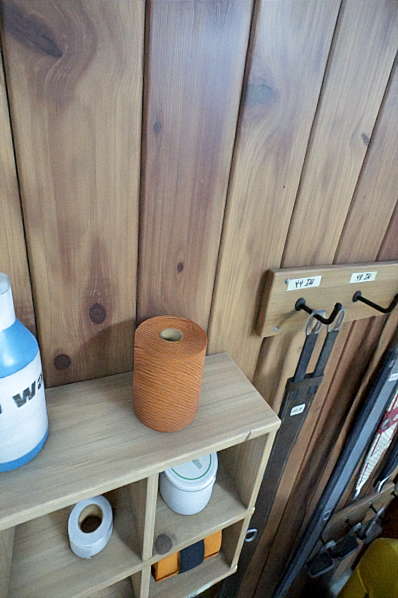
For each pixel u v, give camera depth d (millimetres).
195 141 338
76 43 260
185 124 326
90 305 364
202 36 299
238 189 386
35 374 270
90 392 382
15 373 247
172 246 379
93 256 341
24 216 298
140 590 403
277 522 909
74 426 334
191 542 403
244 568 762
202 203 373
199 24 293
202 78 314
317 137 406
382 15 373
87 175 305
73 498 272
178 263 393
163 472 421
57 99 270
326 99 388
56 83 265
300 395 532
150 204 345
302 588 1364
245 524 459
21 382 255
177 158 337
